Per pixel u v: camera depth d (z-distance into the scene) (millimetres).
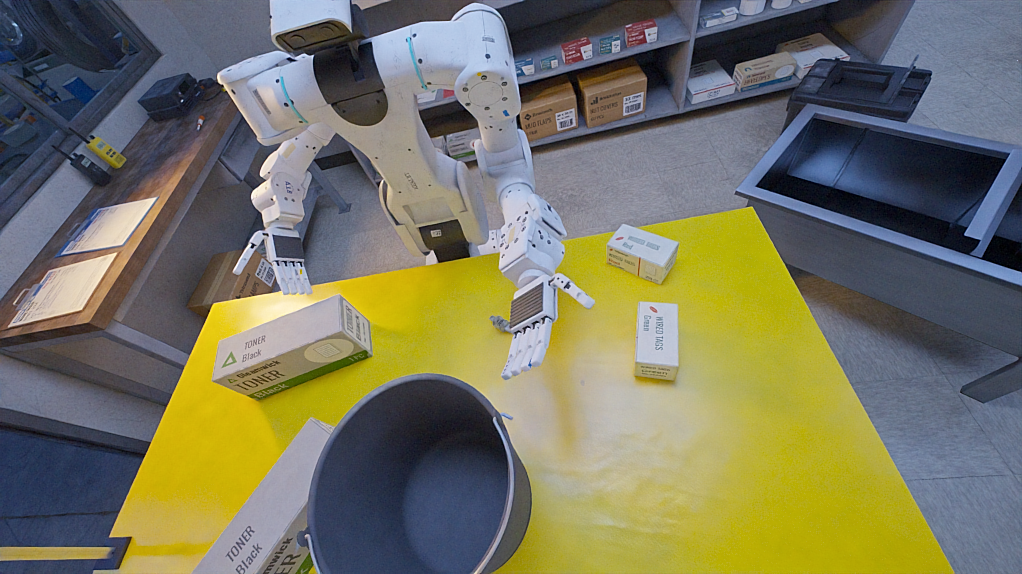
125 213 1371
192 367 1097
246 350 889
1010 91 1804
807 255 1314
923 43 2100
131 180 1516
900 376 1311
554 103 2109
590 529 662
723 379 737
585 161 2256
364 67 651
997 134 1703
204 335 1155
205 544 813
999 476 1121
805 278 1570
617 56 1880
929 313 1167
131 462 1903
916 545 556
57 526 1811
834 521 591
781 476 636
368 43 647
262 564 629
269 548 638
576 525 670
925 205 1343
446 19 2200
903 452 1202
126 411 1577
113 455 1953
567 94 2107
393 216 1017
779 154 1312
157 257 1328
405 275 1085
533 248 650
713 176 1966
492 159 917
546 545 665
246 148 1796
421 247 1082
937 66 1991
